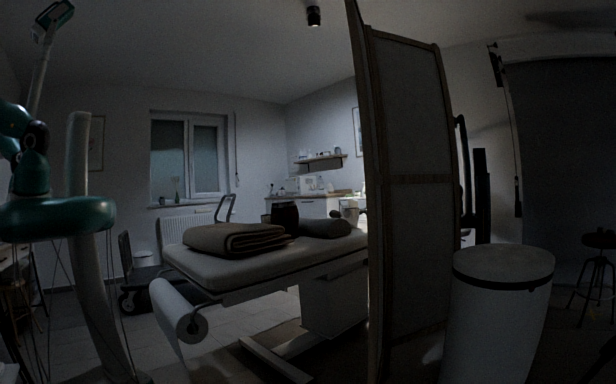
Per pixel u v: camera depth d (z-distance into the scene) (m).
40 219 0.400
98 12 1.113
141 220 2.789
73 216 0.497
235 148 3.723
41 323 1.192
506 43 1.608
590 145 1.294
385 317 1.062
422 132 1.102
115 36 1.516
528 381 0.742
